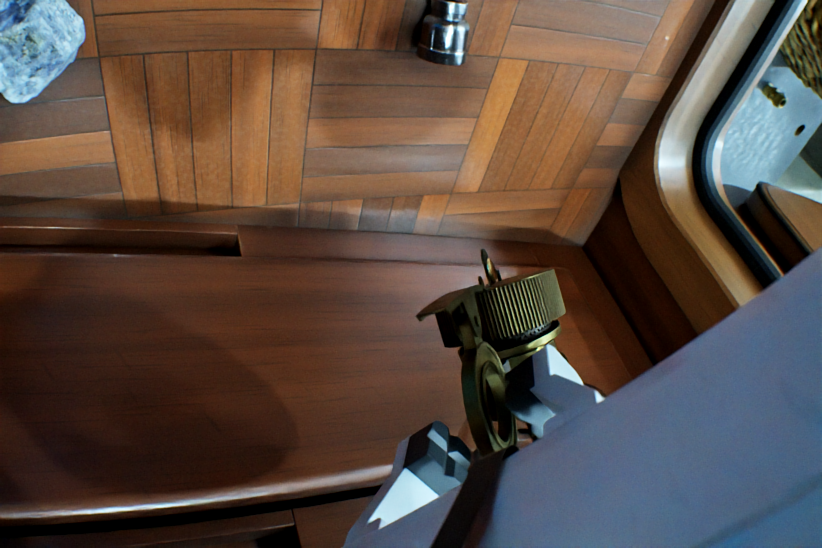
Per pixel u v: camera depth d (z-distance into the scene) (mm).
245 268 330
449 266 410
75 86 257
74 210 319
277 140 335
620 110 410
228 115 308
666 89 405
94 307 269
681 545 59
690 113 414
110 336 263
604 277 529
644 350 486
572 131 413
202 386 269
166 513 229
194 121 303
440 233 463
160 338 275
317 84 312
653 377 87
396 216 429
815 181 1141
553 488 85
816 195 1141
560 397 117
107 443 229
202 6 251
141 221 345
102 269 286
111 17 236
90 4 226
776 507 54
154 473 230
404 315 359
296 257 382
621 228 497
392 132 360
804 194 1114
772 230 479
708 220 432
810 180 1135
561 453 90
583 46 348
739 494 58
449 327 164
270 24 272
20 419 216
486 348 143
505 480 96
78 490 209
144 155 308
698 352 82
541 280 157
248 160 340
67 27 218
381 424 298
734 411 68
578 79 371
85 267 282
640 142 442
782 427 60
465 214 454
